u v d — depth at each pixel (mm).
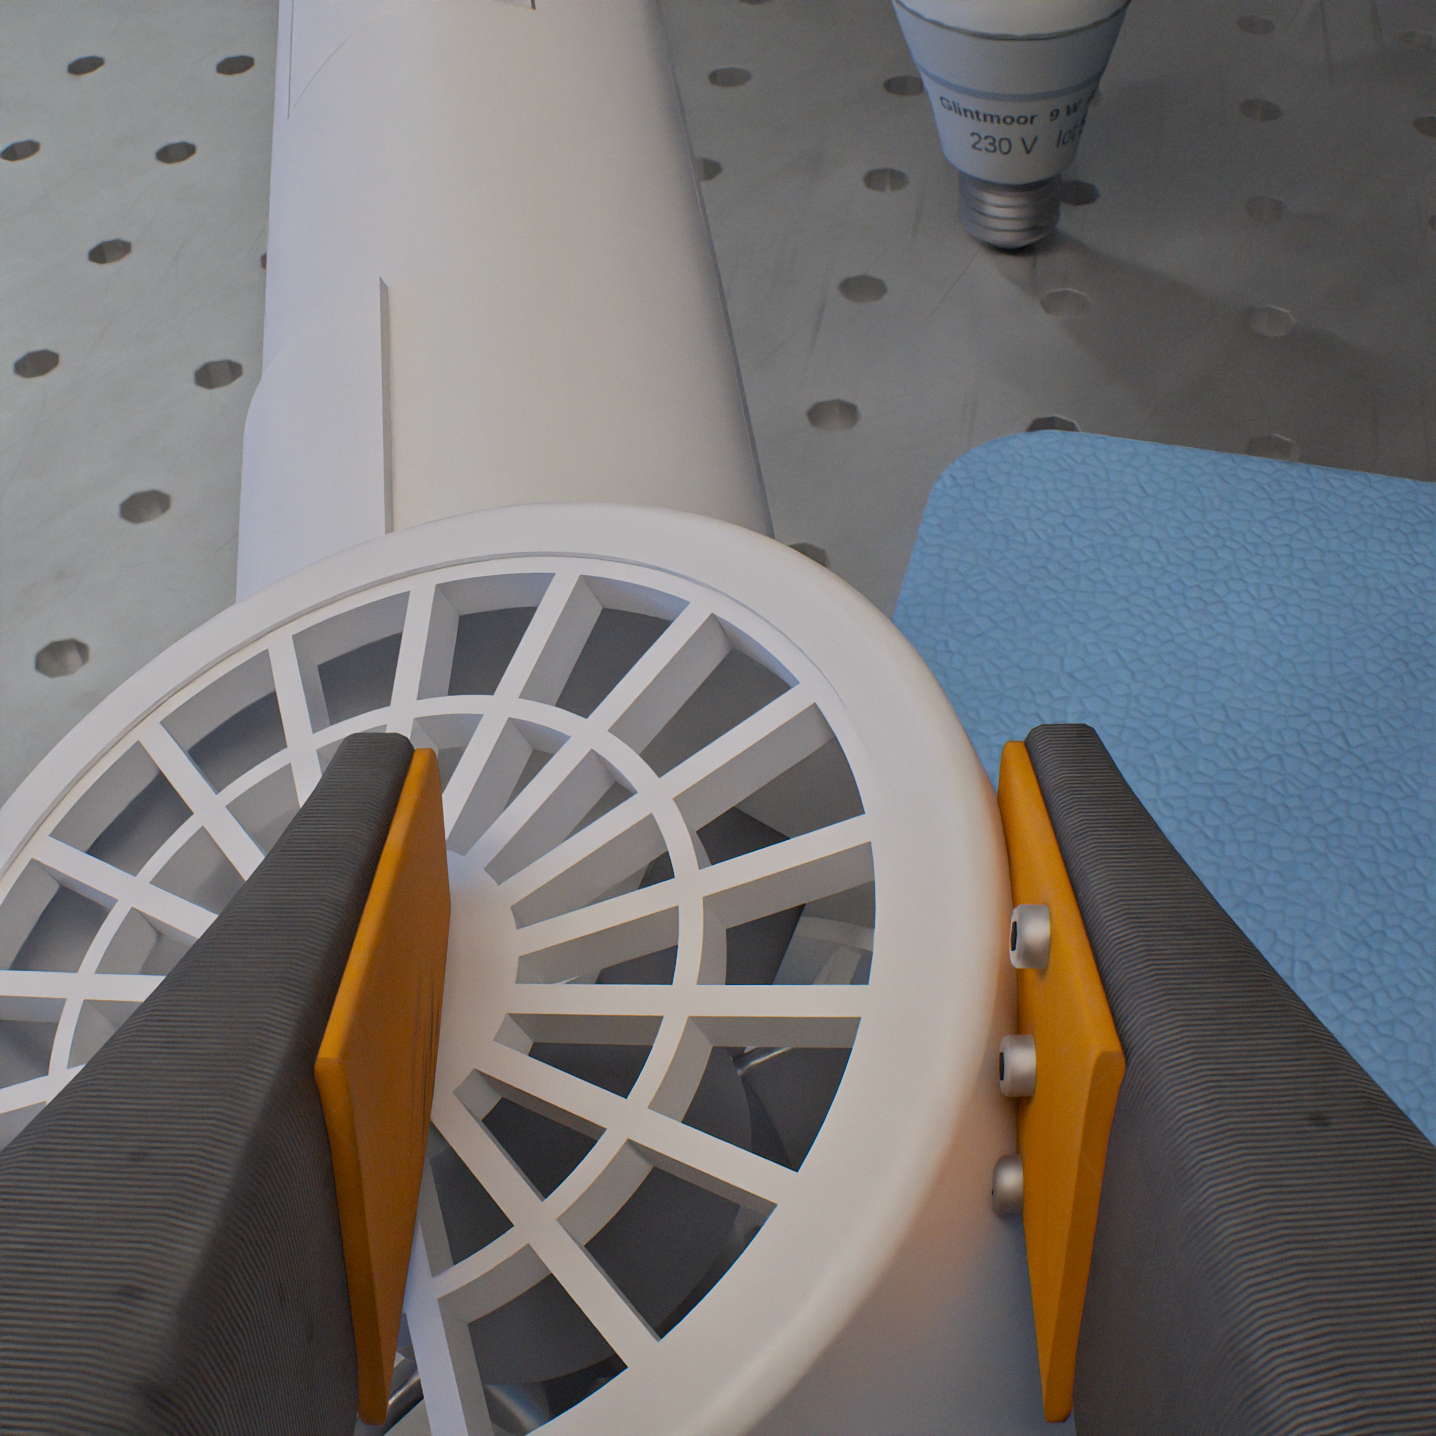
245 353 556
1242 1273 61
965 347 519
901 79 615
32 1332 62
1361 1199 63
